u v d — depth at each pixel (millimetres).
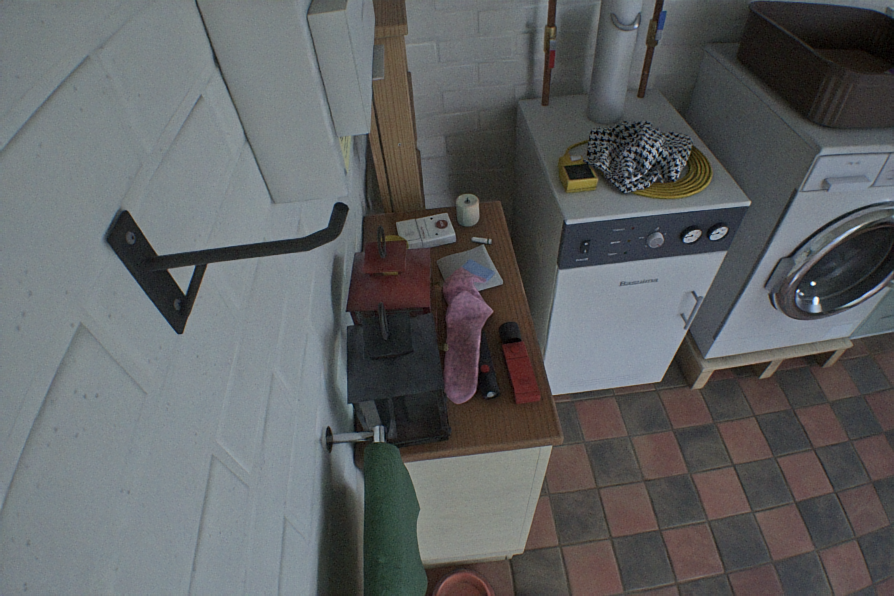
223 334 353
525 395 763
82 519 186
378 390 611
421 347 635
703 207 1063
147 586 221
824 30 1222
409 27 1279
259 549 362
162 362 272
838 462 1460
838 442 1508
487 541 1187
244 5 349
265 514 384
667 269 1215
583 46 1357
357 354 640
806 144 1005
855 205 1096
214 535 297
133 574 212
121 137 246
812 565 1268
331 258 759
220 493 315
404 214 1113
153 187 275
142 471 236
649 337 1445
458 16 1268
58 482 176
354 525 691
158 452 252
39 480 167
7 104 167
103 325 221
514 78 1415
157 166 287
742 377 1712
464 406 779
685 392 1692
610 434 1613
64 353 194
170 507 255
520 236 1650
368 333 619
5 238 163
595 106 1289
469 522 1040
